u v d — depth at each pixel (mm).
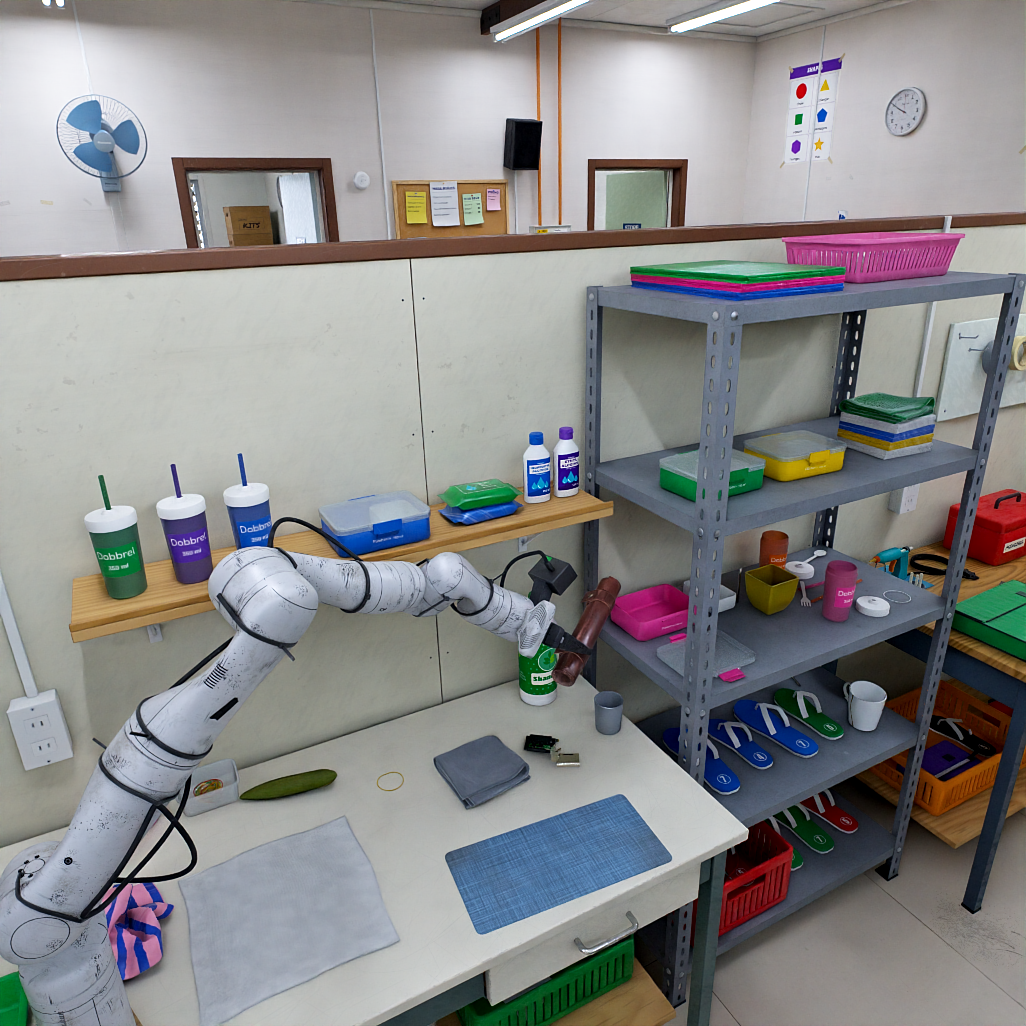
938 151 5089
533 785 1421
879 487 1504
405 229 5361
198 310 1207
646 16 5415
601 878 1218
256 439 1315
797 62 5918
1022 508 2254
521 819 1342
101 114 4006
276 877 1234
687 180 6333
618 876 1221
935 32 4956
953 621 1888
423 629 1604
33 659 1259
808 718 1955
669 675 1536
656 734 1933
